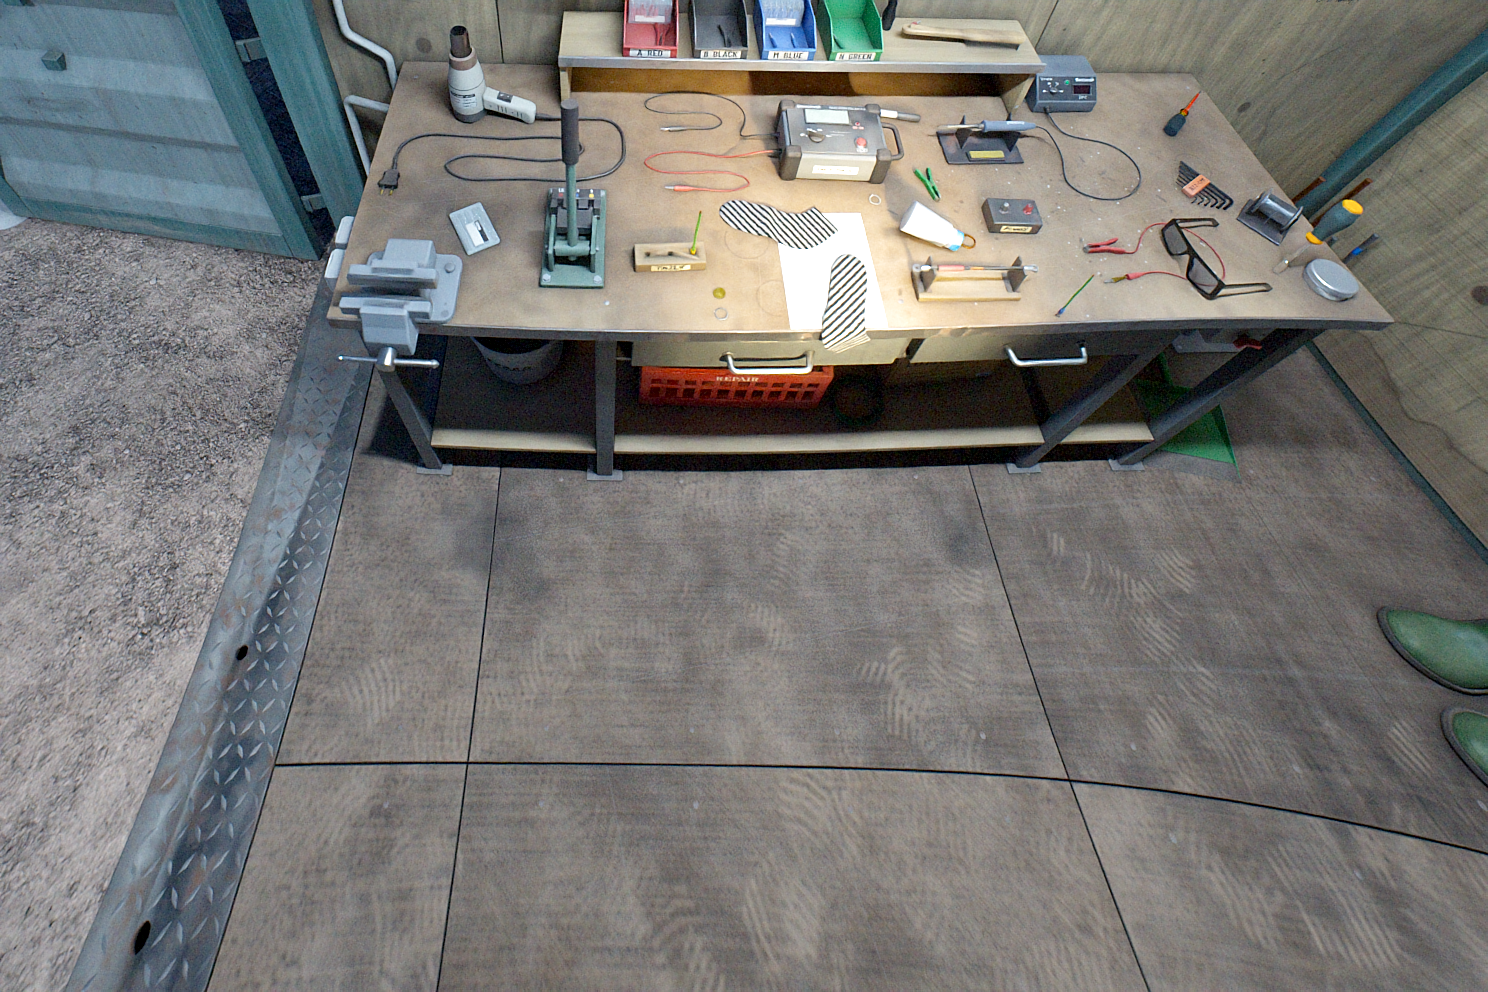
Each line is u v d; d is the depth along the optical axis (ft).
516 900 4.239
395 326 3.704
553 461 6.106
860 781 4.612
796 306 4.199
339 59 5.679
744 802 4.527
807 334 4.116
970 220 4.658
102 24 5.695
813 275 4.355
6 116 6.476
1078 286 4.283
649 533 5.688
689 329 4.087
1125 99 5.501
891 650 5.109
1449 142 5.771
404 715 4.782
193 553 5.448
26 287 7.085
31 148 6.973
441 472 5.978
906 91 5.539
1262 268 4.372
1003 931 4.257
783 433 5.745
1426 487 6.019
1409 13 5.334
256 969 4.109
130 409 6.242
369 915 4.207
